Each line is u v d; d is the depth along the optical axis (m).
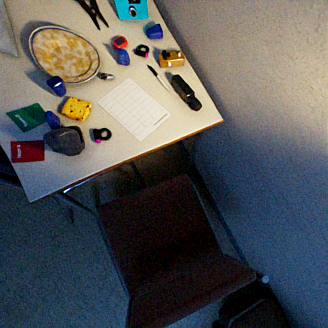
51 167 0.707
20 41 0.770
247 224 1.167
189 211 1.020
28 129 0.714
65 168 0.713
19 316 1.237
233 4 0.577
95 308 1.305
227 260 0.816
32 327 1.236
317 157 0.568
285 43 0.492
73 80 0.758
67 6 0.823
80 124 0.749
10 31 0.763
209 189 1.464
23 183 0.683
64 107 0.731
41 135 0.720
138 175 1.270
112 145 0.753
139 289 0.924
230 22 0.611
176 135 0.797
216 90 0.849
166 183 1.028
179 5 0.800
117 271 0.970
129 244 0.951
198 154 1.350
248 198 1.021
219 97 0.853
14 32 0.773
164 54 0.809
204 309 1.405
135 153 0.761
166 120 0.802
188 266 0.973
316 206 0.653
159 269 0.952
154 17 0.882
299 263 0.881
